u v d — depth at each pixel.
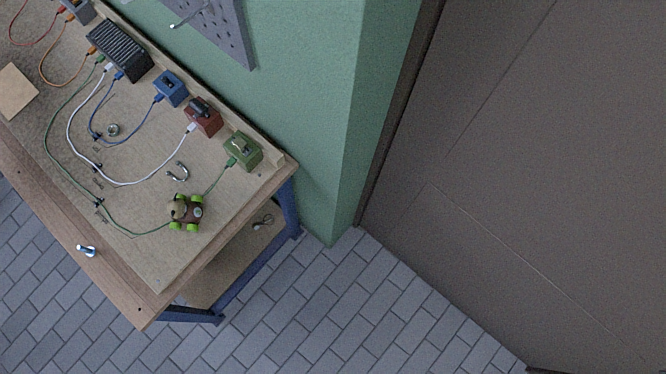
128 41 1.192
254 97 1.020
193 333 1.873
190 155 1.171
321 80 0.698
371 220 1.799
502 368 1.841
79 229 1.116
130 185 1.143
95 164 1.141
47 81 1.236
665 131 0.497
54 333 1.852
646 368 1.019
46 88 1.232
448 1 0.609
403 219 1.491
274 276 1.956
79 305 1.895
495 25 0.581
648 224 0.640
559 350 1.374
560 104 0.598
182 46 1.118
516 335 1.587
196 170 1.158
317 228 1.783
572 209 0.763
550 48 0.537
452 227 1.239
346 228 1.954
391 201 1.451
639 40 0.437
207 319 1.680
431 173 1.083
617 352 1.064
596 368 1.267
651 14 0.407
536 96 0.622
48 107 1.212
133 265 1.079
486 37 0.611
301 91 0.792
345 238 2.014
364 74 0.645
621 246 0.732
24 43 1.283
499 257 1.161
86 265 1.087
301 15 0.582
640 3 0.407
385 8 0.528
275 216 1.875
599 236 0.761
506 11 0.549
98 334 1.858
